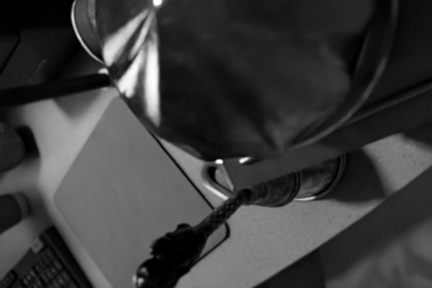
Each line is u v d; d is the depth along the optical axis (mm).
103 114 430
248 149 95
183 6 83
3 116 559
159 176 396
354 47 81
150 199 406
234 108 91
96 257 469
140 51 96
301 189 271
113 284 458
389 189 284
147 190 407
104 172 440
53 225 516
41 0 392
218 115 93
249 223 351
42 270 514
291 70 84
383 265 373
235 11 82
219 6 82
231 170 164
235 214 358
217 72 87
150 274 155
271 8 82
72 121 467
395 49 127
